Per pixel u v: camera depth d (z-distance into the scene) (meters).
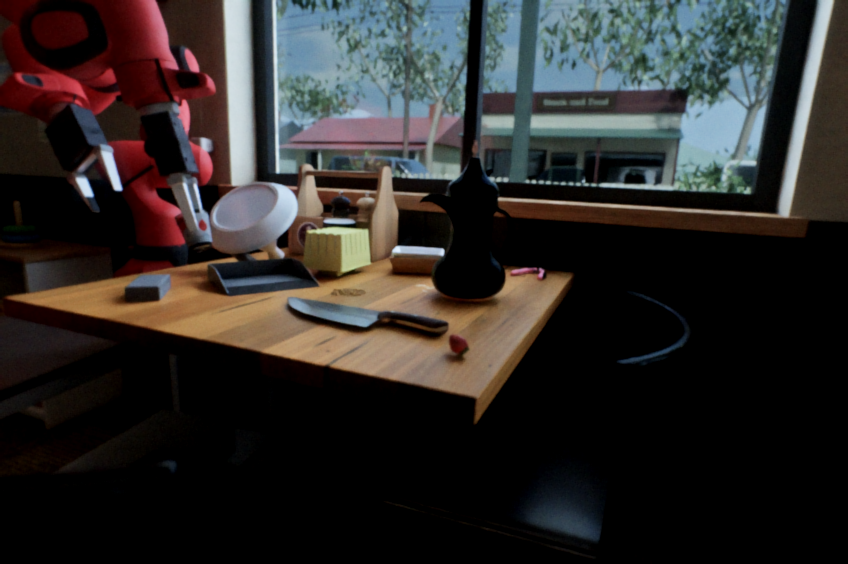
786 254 1.106
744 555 1.247
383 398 0.542
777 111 1.167
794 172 1.092
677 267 1.195
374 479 0.826
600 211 1.211
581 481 0.836
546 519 0.740
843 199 1.048
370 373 0.548
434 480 0.823
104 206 1.939
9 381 0.755
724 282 1.162
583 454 0.920
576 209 1.232
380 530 0.822
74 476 0.337
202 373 1.898
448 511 0.761
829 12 1.011
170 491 0.350
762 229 1.088
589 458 0.908
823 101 1.030
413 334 0.690
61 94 0.875
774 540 1.219
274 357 0.592
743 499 1.235
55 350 0.886
